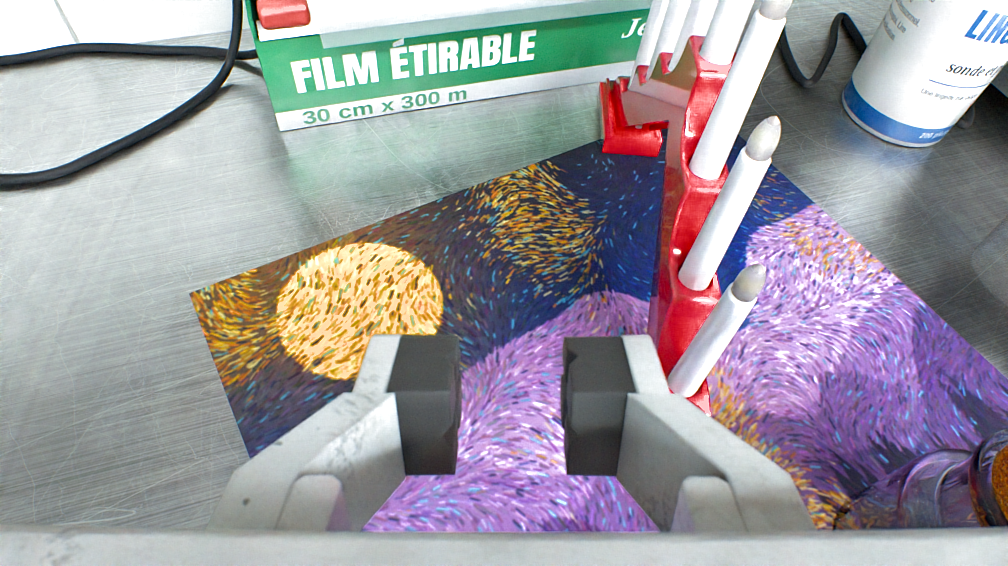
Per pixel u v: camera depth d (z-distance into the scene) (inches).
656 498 3.56
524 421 12.58
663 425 3.31
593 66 18.88
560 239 15.45
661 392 3.55
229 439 12.04
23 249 14.27
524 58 17.83
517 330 13.82
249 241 14.88
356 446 3.35
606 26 17.83
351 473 3.37
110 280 13.95
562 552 2.27
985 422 13.30
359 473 3.44
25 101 17.20
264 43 14.95
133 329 13.28
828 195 17.27
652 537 2.35
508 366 13.29
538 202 16.12
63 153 16.13
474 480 11.81
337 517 2.85
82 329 13.18
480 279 14.56
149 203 15.34
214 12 19.78
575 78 19.04
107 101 17.42
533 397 12.91
